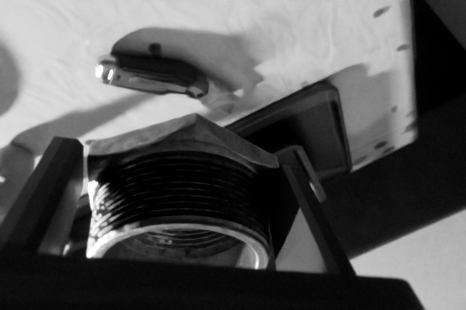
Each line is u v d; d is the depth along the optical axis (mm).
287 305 72
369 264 864
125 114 416
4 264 66
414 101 602
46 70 337
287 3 361
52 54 326
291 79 457
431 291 800
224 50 385
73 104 380
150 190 117
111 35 329
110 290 67
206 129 124
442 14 993
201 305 68
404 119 642
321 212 119
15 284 64
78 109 388
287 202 130
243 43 385
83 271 68
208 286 72
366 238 811
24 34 303
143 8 317
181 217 110
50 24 303
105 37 329
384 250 862
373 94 545
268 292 73
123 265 71
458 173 781
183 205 112
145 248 154
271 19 371
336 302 75
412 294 81
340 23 405
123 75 343
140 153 123
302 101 490
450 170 789
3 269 65
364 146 681
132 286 68
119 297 66
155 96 408
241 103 465
